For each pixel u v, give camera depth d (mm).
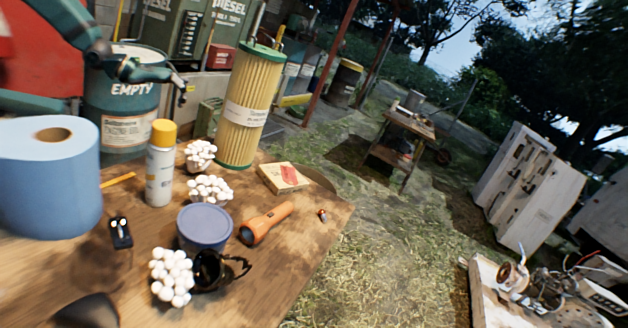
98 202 443
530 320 1605
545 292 1525
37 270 323
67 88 1089
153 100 1496
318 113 4856
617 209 2817
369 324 1447
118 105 1281
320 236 722
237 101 737
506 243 2905
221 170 806
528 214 2708
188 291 433
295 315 1344
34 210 326
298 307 1397
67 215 362
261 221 604
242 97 730
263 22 4663
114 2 2096
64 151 331
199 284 392
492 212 3402
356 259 1930
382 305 1614
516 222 2795
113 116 1294
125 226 474
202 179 610
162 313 371
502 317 1554
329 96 5974
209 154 759
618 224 2723
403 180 3442
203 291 448
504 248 2940
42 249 348
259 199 760
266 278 536
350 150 3844
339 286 1642
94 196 419
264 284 521
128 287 377
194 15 2107
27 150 299
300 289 544
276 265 578
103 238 427
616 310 1391
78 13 392
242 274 489
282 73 3628
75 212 374
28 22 868
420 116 4014
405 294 1768
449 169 5128
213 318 409
